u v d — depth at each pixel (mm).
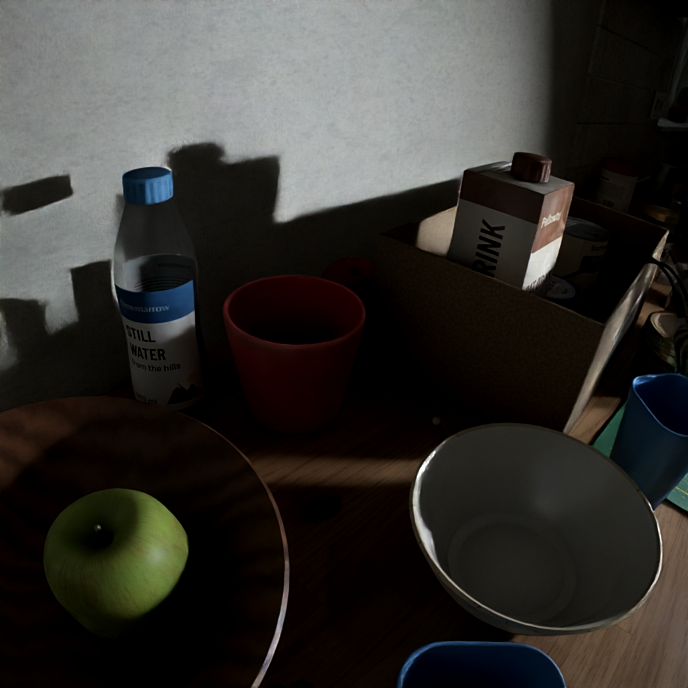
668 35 1146
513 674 176
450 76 575
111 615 195
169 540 220
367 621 270
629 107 1114
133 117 331
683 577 300
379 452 390
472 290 384
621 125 1117
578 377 352
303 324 434
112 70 302
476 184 372
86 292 365
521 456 331
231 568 245
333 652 252
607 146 1094
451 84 584
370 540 320
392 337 457
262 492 260
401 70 511
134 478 296
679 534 332
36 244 317
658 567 234
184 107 357
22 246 310
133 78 316
